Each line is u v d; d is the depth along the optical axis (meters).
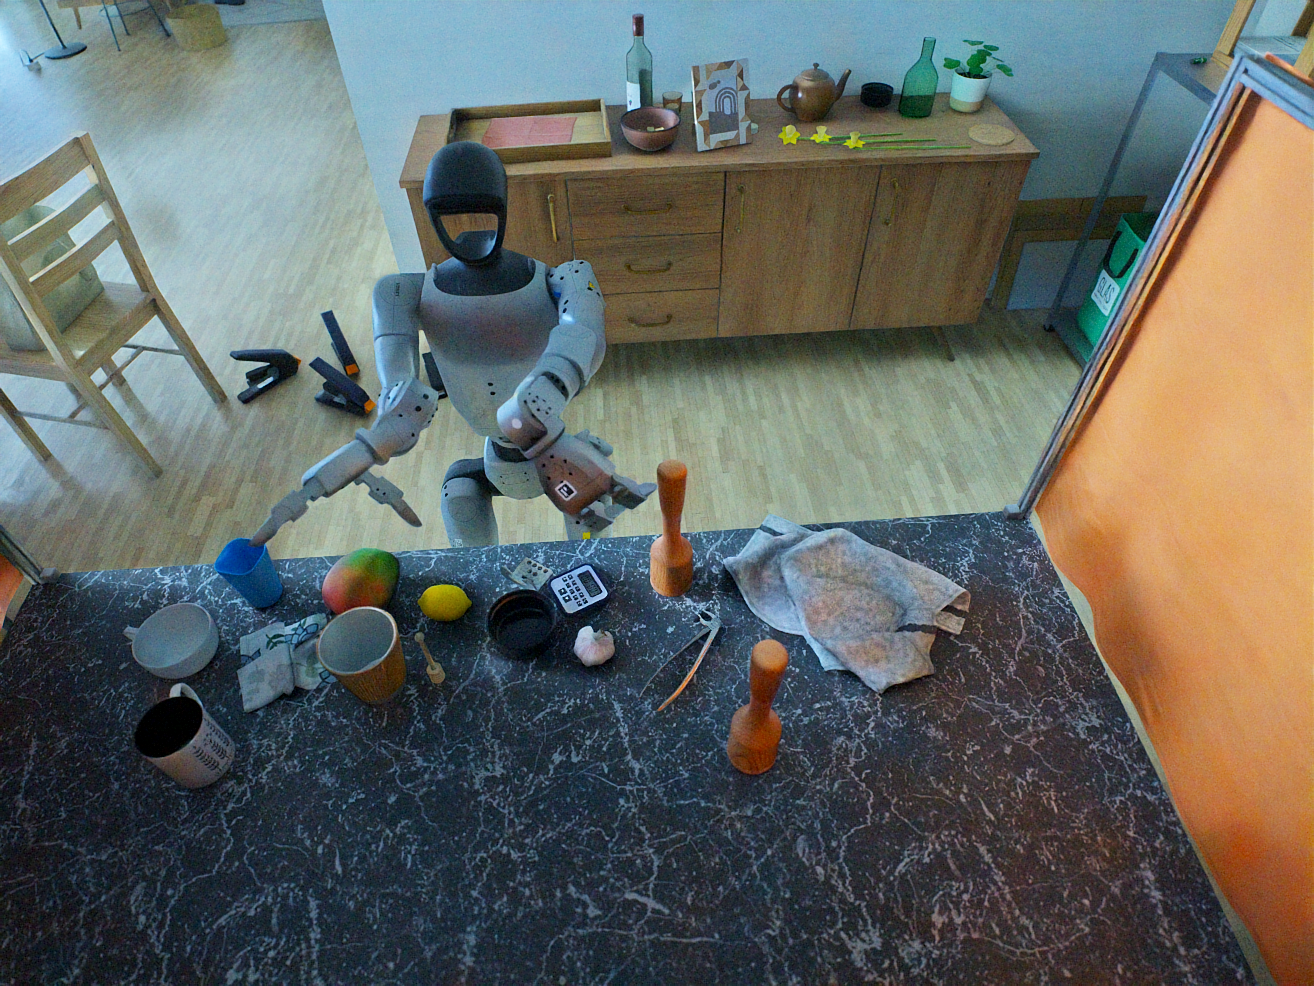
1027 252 2.851
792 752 0.998
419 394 0.967
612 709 1.042
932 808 0.947
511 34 2.227
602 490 0.903
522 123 2.292
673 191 2.177
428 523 2.317
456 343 1.179
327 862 0.913
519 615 1.136
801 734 1.014
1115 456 1.026
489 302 1.149
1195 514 0.887
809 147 2.179
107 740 1.017
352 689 1.006
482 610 1.150
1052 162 2.649
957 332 2.907
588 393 2.700
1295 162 0.716
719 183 2.170
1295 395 0.739
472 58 2.267
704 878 0.898
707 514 2.325
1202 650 0.897
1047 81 2.439
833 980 0.825
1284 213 0.736
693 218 2.244
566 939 0.856
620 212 2.212
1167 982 0.814
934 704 1.039
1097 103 2.503
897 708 1.037
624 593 1.167
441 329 1.168
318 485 0.898
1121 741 0.999
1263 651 0.805
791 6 2.228
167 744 0.981
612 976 0.831
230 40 5.279
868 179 2.193
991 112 2.336
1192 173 0.816
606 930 0.862
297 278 3.220
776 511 2.329
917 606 1.100
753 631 1.120
